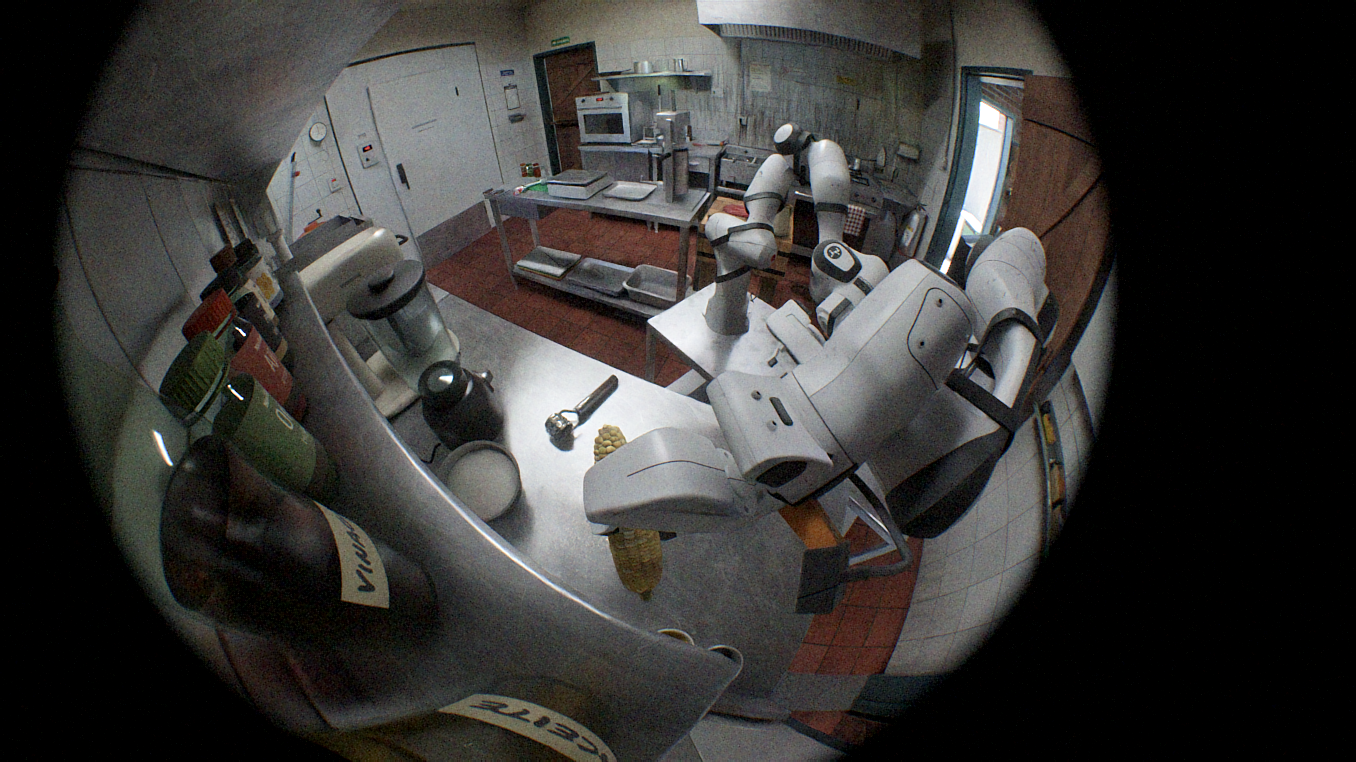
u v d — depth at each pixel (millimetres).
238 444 66
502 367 822
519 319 2351
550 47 3197
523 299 2551
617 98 2611
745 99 2448
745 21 1463
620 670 54
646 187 1813
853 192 1781
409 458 141
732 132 2731
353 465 134
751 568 345
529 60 3445
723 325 991
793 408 148
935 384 93
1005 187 865
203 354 60
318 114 1740
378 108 2144
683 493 137
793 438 126
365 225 1200
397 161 2504
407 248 2947
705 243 1412
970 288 157
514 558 99
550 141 4143
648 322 1109
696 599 324
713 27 1911
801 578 92
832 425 126
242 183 743
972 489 52
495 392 754
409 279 430
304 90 265
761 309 1074
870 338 126
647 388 714
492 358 853
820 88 1930
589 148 3045
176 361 53
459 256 3350
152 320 67
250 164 538
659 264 2723
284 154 823
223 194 463
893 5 685
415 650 55
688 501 137
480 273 2981
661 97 2931
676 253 2842
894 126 1612
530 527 475
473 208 3450
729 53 2247
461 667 53
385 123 2261
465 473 511
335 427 156
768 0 1261
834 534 103
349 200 2273
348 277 590
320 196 2019
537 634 70
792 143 641
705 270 1516
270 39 96
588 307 2370
